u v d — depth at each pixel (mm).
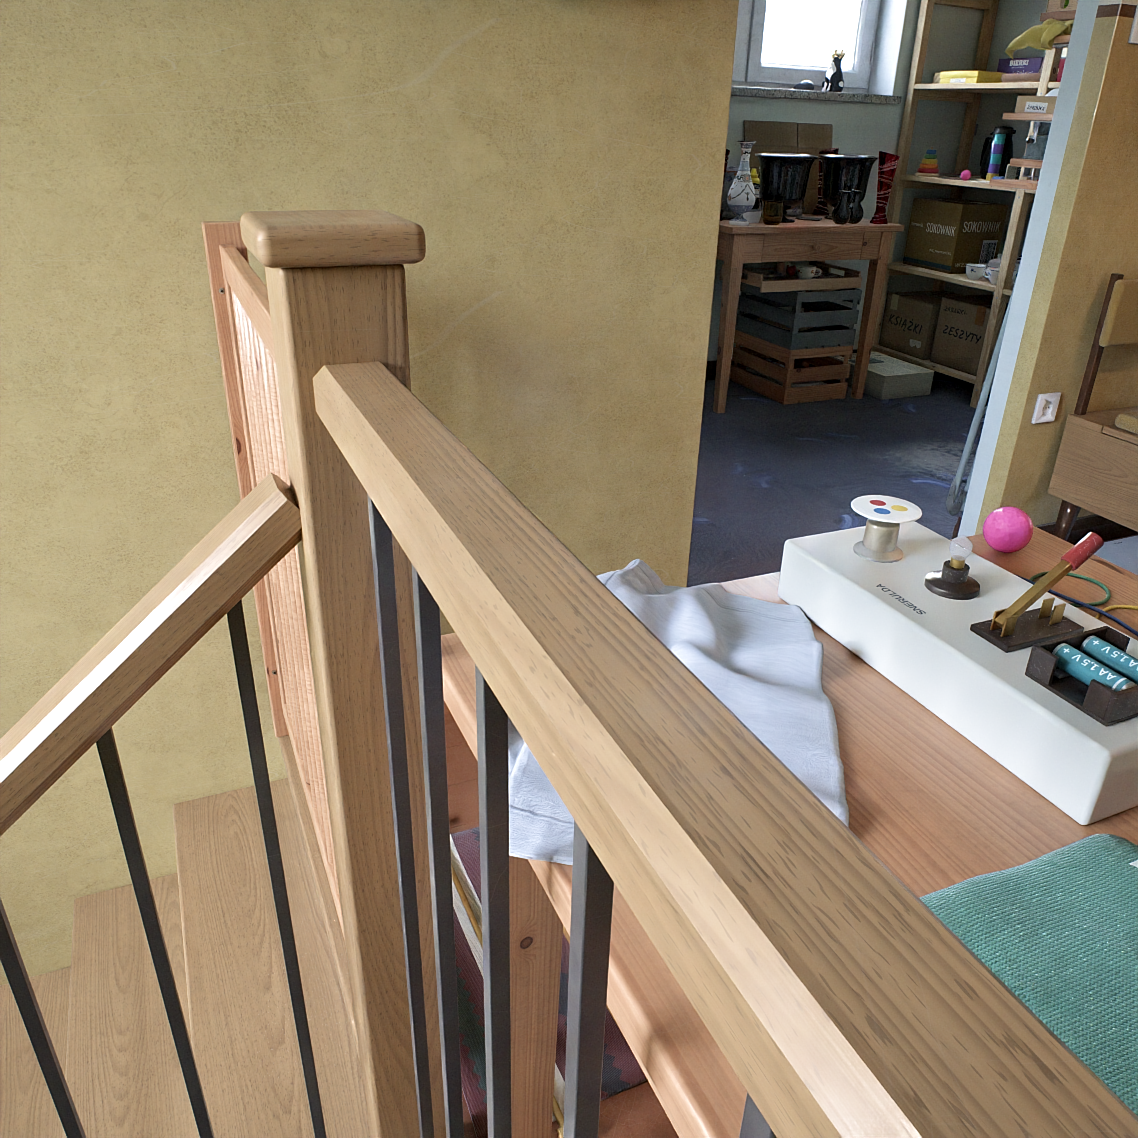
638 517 2068
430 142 1560
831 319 3956
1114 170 2215
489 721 417
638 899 228
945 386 4431
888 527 692
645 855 220
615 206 1741
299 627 1183
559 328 1799
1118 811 520
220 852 1767
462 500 396
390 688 650
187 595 655
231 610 693
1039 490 2603
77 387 1496
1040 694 540
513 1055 803
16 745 657
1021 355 2414
